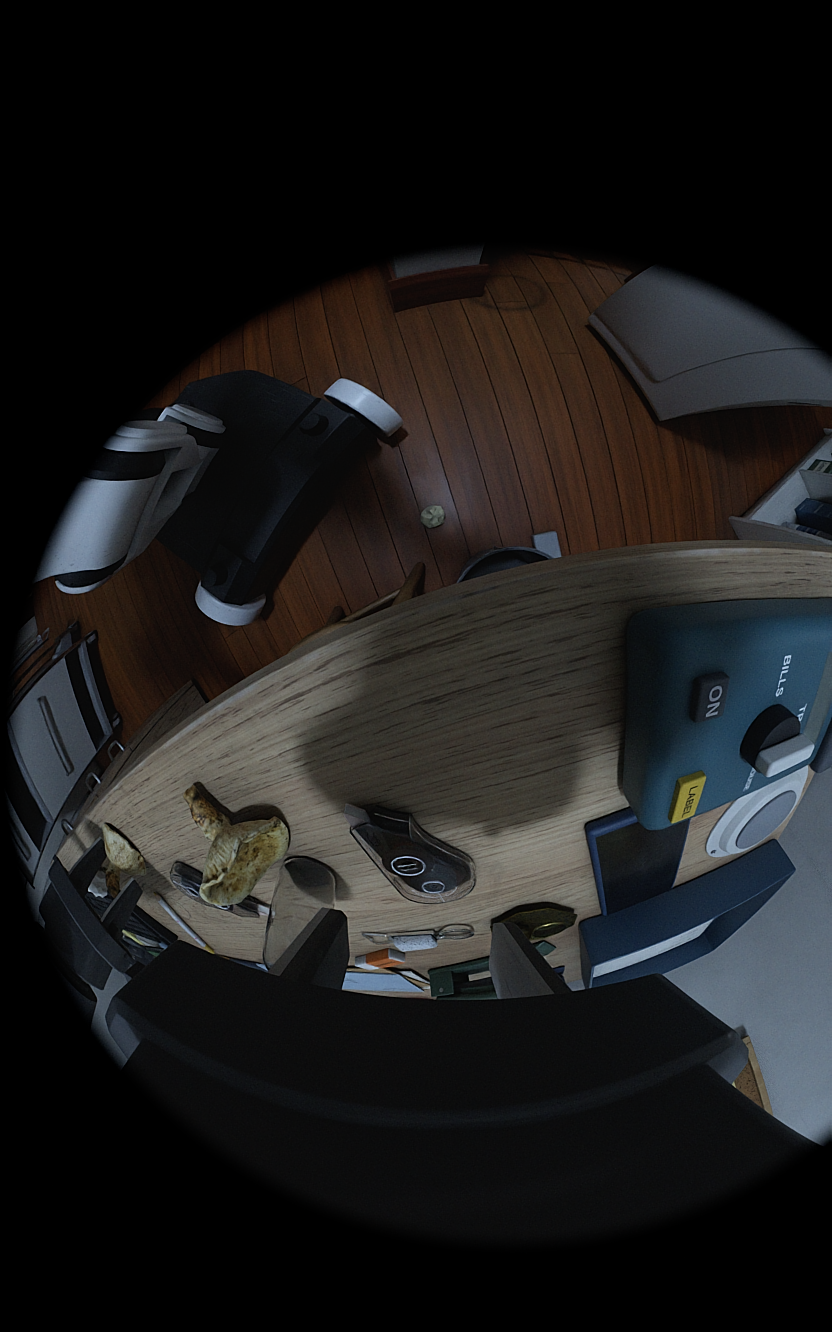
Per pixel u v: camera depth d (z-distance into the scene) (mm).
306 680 107
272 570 550
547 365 400
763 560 102
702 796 132
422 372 379
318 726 119
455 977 323
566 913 249
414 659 111
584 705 136
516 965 76
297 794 138
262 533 426
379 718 123
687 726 104
